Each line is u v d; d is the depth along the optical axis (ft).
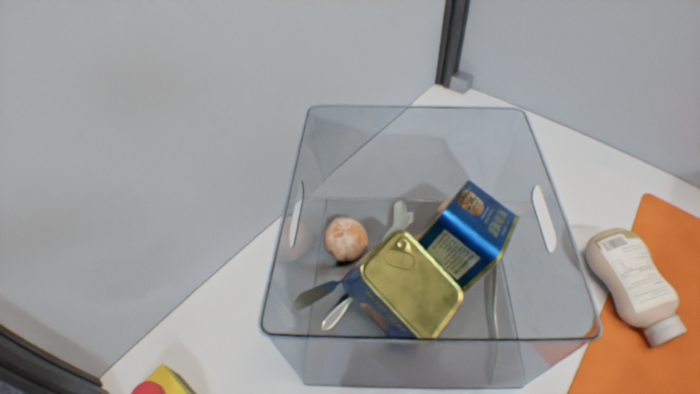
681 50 1.798
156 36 1.071
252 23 1.331
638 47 1.941
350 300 1.695
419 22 2.271
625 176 2.253
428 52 2.563
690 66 1.815
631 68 2.039
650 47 1.898
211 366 1.561
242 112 1.506
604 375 1.496
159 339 1.633
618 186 2.199
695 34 1.699
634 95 2.124
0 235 0.936
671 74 1.910
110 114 1.072
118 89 1.055
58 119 0.949
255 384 1.516
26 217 0.987
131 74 1.066
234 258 1.909
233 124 1.499
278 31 1.448
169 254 1.547
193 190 1.494
